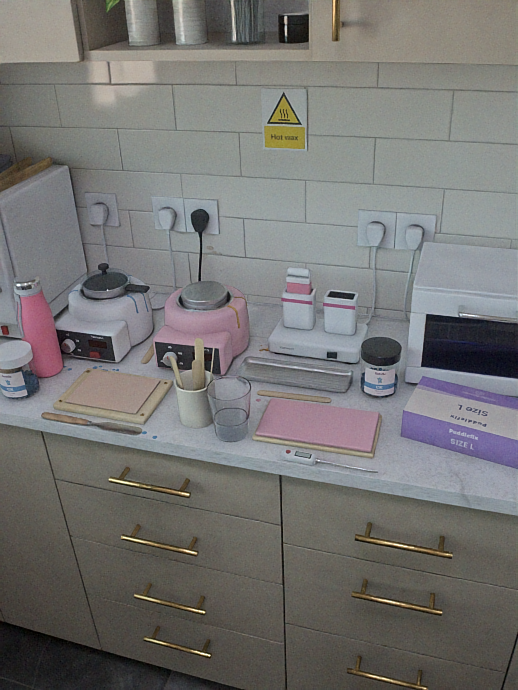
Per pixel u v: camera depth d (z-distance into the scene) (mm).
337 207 1487
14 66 1542
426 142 1358
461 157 1352
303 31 1139
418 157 1378
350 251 1532
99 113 1540
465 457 1152
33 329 1352
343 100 1365
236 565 1374
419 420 1170
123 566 1495
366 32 1011
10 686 1744
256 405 1307
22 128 1621
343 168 1438
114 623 1632
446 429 1152
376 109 1354
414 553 1207
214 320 1380
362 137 1392
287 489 1219
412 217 1437
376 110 1355
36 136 1621
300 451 1165
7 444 1397
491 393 1207
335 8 966
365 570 1268
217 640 1536
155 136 1529
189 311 1399
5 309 1480
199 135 1496
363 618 1342
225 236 1608
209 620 1504
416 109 1331
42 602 1685
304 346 1423
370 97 1346
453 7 958
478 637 1272
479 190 1375
